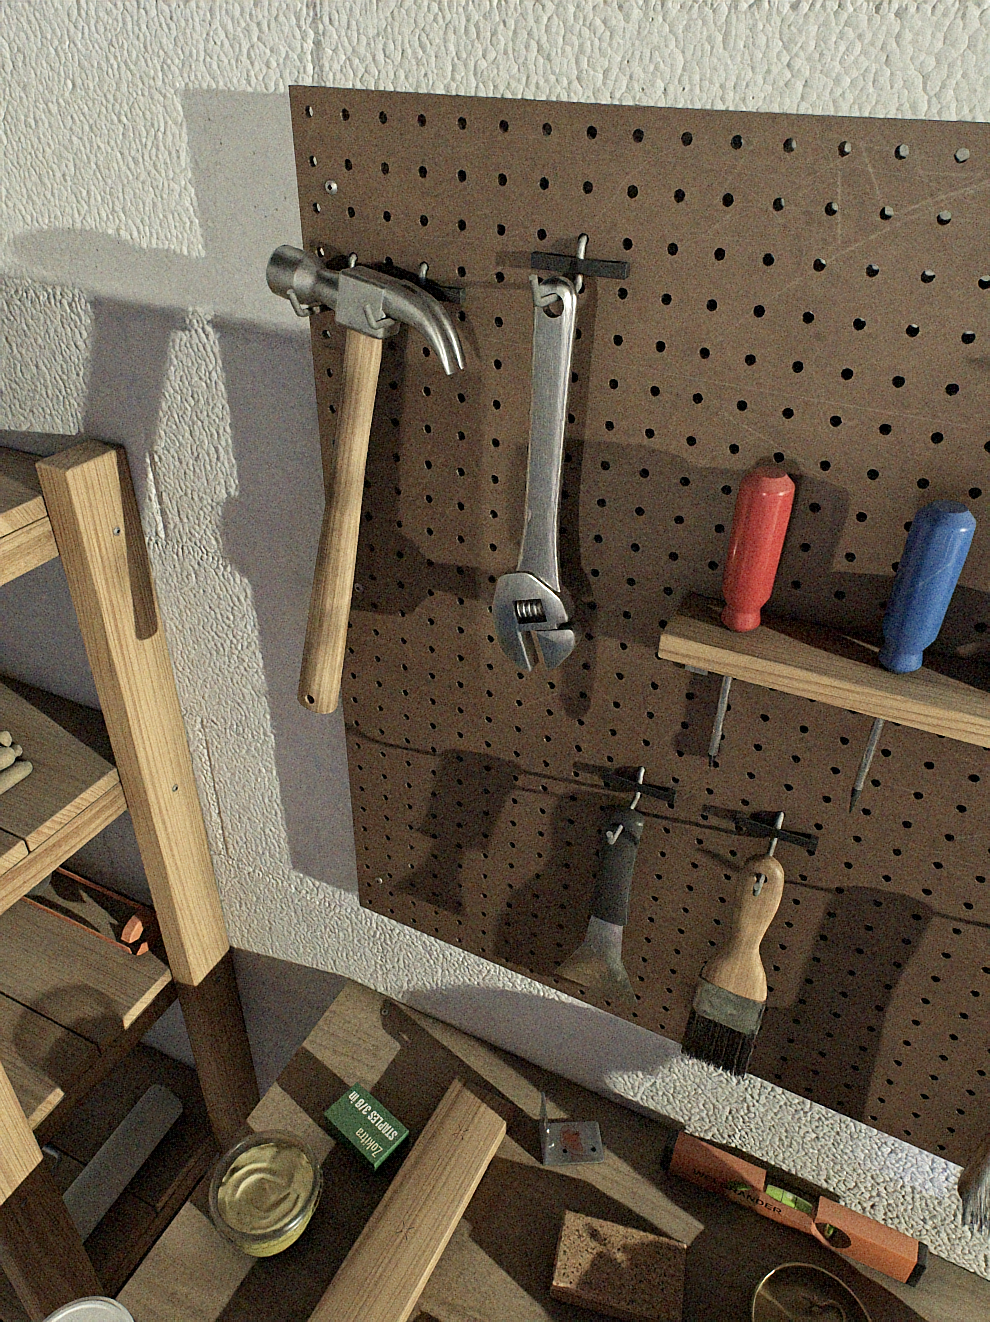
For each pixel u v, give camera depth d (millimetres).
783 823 657
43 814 897
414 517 668
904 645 509
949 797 589
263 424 722
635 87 493
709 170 473
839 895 667
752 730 630
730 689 587
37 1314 1043
